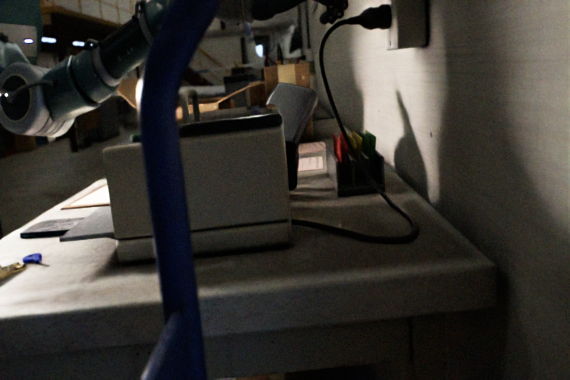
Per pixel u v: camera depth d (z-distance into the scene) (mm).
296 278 518
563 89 376
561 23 372
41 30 1152
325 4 680
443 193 693
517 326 488
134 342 511
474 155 567
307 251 590
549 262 417
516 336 492
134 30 734
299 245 613
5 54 806
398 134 946
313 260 559
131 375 578
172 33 299
